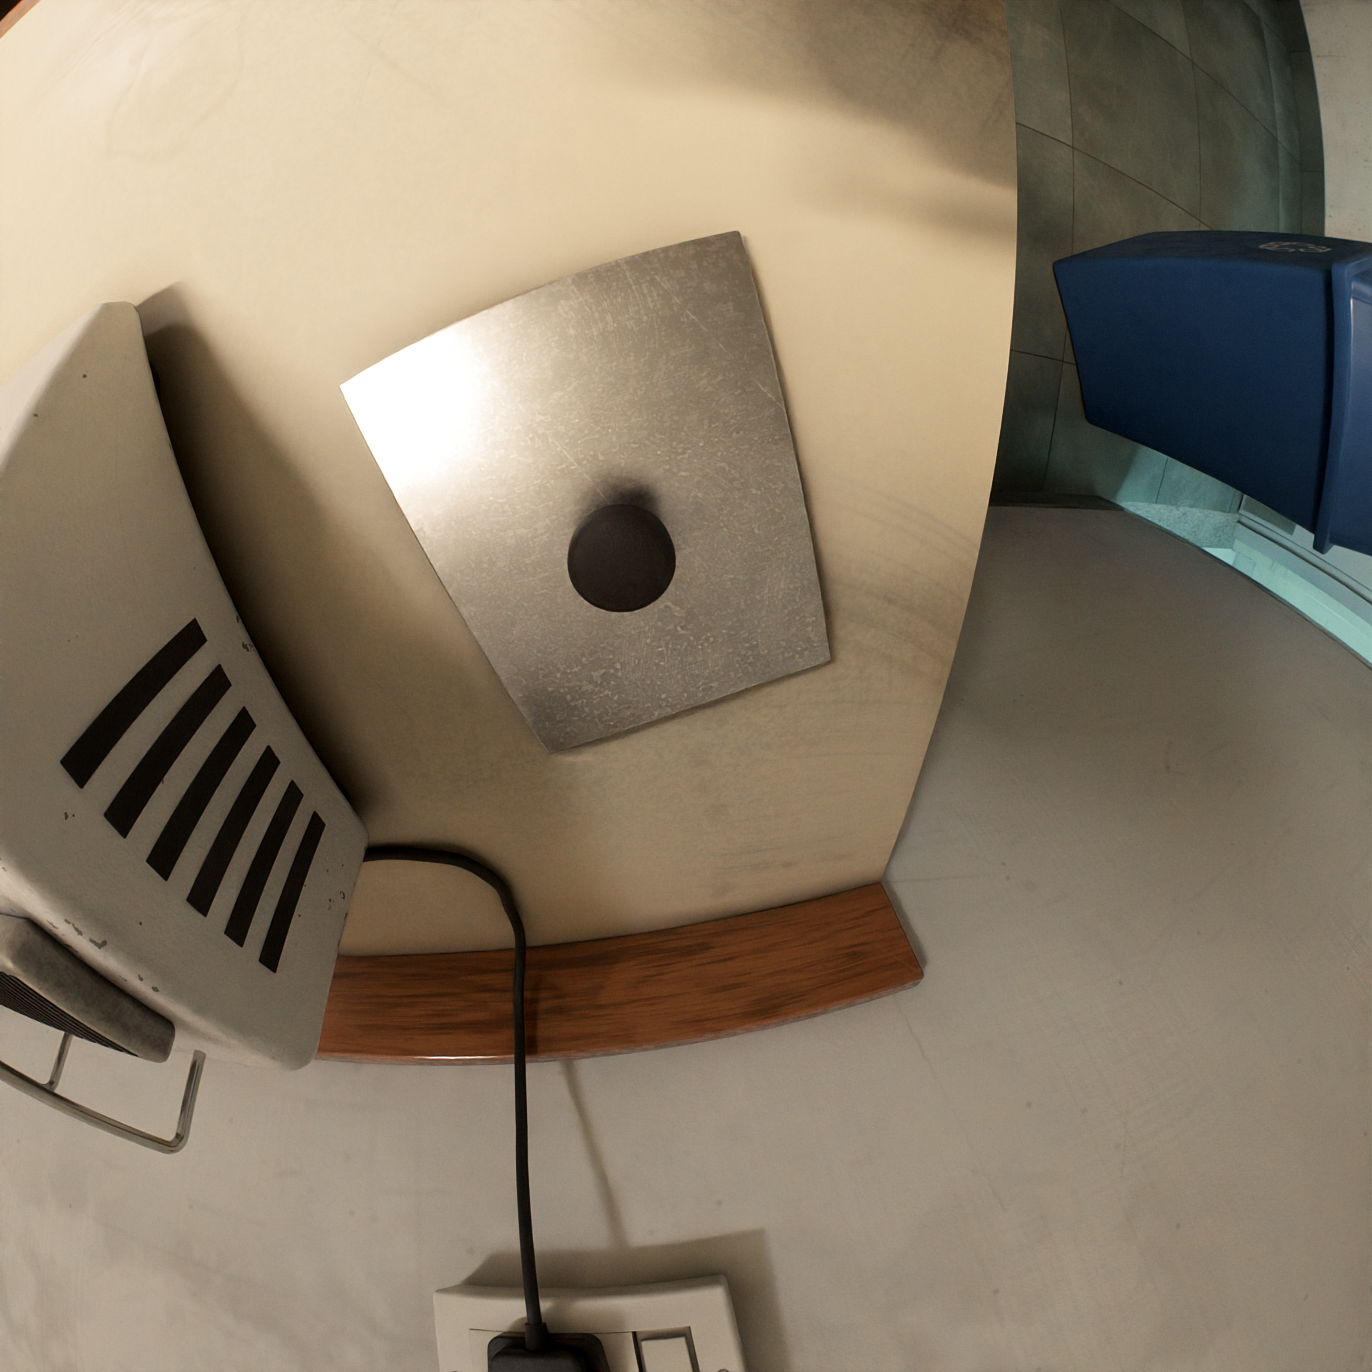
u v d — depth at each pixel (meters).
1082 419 0.989
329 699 0.157
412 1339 0.100
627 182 0.086
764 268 0.105
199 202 0.054
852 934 0.277
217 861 0.097
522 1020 0.233
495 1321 0.106
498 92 0.064
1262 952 0.215
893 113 0.077
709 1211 0.174
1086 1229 0.128
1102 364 0.806
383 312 0.093
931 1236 0.149
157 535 0.084
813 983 0.255
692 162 0.085
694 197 0.091
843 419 0.135
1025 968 0.259
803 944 0.275
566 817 0.215
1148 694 0.461
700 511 0.138
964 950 0.277
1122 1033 0.210
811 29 0.060
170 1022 0.075
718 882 0.267
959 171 0.088
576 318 0.101
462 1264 0.141
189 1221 0.108
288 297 0.082
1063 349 0.873
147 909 0.069
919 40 0.060
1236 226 0.594
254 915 0.106
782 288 0.109
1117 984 0.235
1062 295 0.773
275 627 0.137
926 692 0.209
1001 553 0.779
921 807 0.374
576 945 0.280
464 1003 0.247
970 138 0.081
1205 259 0.401
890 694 0.205
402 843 0.208
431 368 0.100
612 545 0.111
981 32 0.055
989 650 0.542
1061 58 0.392
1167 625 0.582
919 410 0.135
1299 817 0.292
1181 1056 0.185
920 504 0.155
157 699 0.085
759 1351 0.112
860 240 0.102
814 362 0.123
